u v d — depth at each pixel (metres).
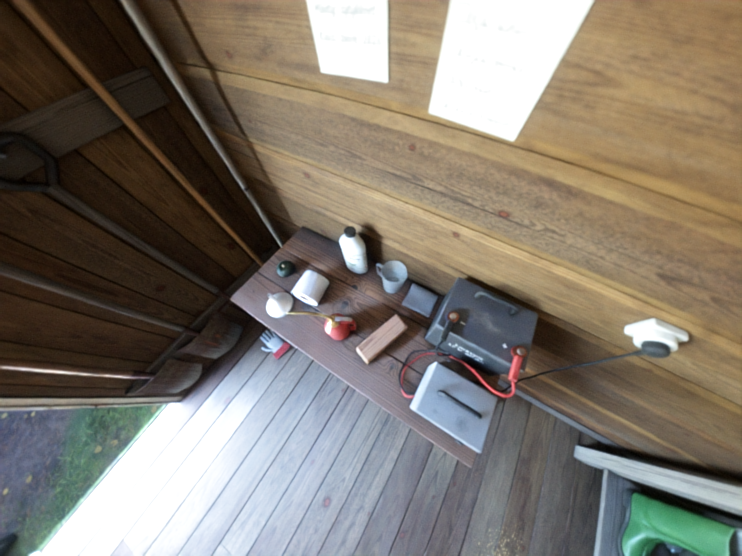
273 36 0.388
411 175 0.475
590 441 1.173
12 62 0.426
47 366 0.652
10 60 0.423
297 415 1.266
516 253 0.491
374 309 0.793
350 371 0.687
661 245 0.320
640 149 0.255
